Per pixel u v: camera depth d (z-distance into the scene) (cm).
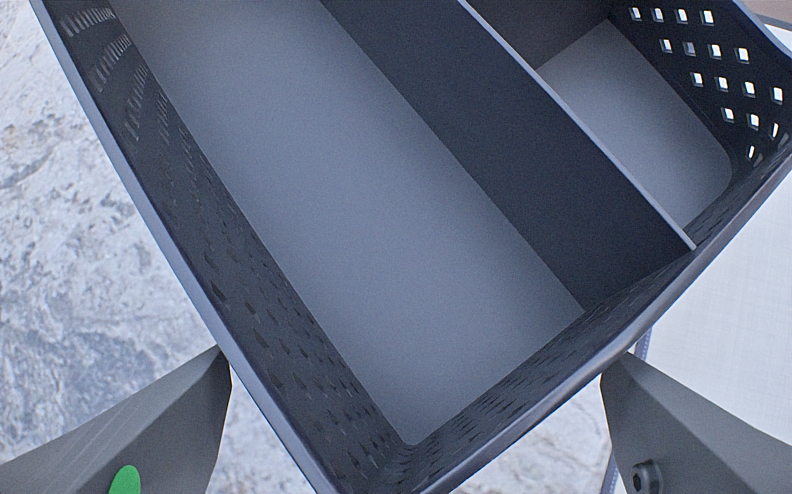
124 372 24.6
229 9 29.6
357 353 23.8
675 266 13.3
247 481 22.9
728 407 22.1
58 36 13.3
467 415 18.4
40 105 29.2
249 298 14.7
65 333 25.3
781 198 24.6
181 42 29.2
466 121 21.5
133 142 14.0
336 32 28.6
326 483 9.8
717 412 9.1
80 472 7.5
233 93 28.0
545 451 22.5
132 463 8.4
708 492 8.1
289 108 27.5
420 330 23.9
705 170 25.0
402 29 21.1
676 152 25.3
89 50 16.0
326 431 12.4
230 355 10.7
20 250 26.7
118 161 12.1
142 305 25.5
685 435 8.7
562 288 23.9
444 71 20.1
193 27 29.4
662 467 9.4
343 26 28.4
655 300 10.9
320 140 26.9
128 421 8.9
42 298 25.9
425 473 11.8
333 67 28.0
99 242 26.6
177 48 29.1
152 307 25.4
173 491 9.5
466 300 24.1
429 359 23.5
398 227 25.3
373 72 27.7
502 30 22.3
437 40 18.8
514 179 21.0
